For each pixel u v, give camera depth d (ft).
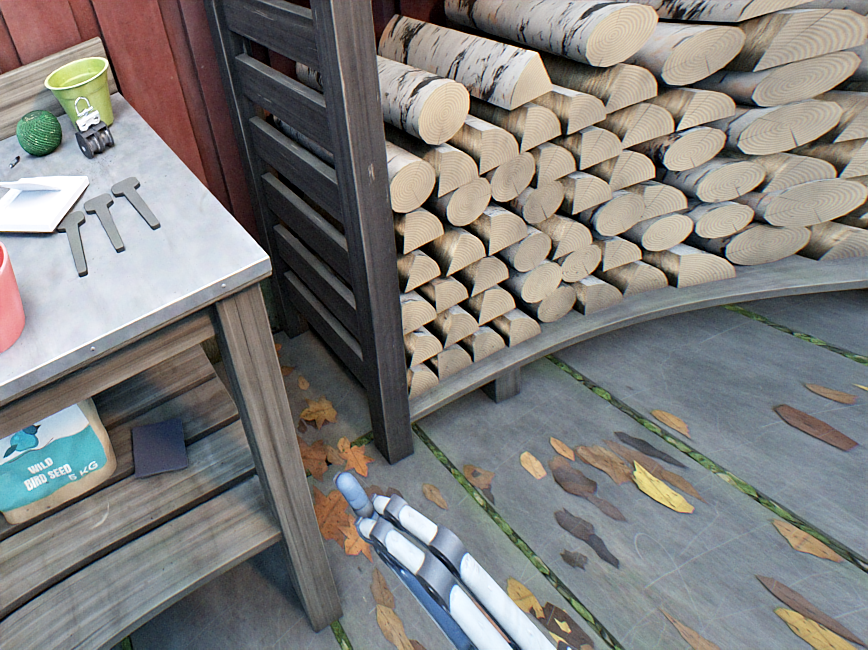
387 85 3.201
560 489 3.665
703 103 3.574
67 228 2.608
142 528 3.255
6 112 3.629
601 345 4.271
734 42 3.417
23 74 3.570
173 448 3.549
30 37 3.590
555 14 3.344
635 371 4.118
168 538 3.157
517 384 4.049
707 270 4.138
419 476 3.824
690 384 4.049
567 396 4.036
